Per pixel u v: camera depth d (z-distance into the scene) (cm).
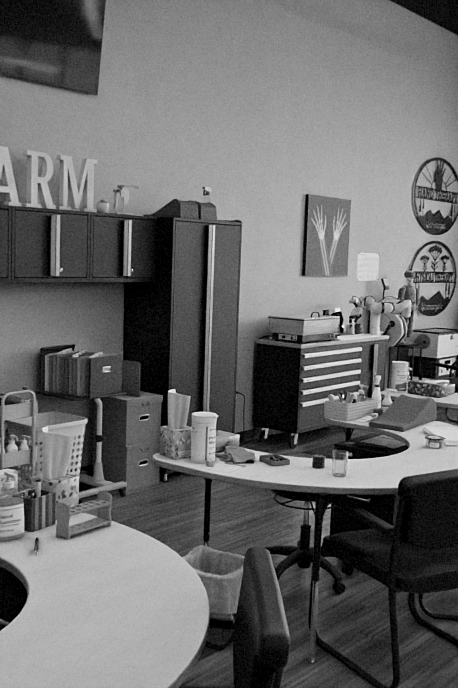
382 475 354.7
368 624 384.9
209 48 666.5
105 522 275.3
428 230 976.5
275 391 731.4
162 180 640.3
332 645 362.8
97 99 584.3
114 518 523.7
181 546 478.2
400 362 575.8
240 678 201.7
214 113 678.2
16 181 539.6
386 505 450.5
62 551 252.8
